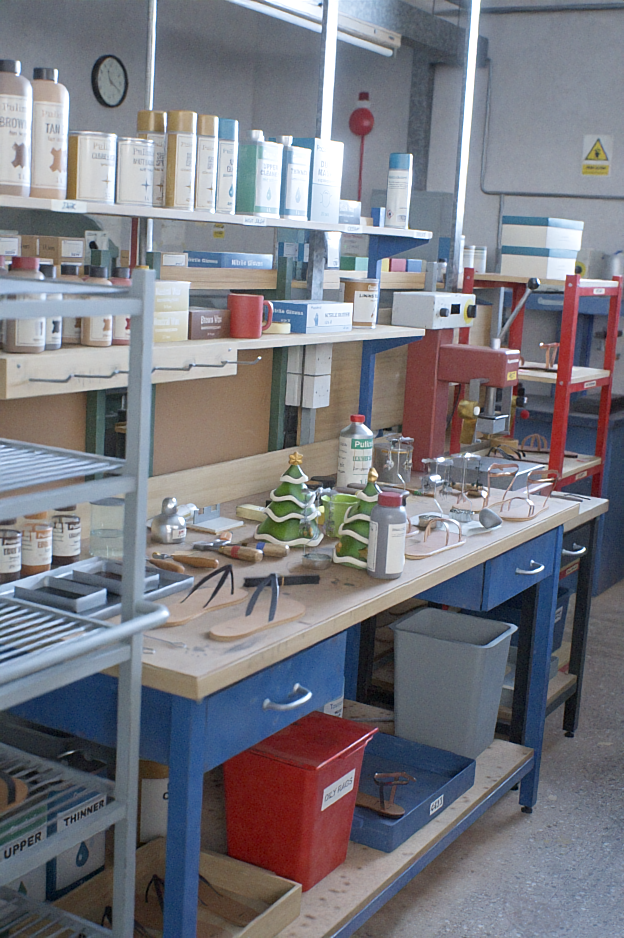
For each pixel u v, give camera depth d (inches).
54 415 103.94
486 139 251.00
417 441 150.74
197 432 122.19
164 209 94.69
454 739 131.06
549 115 244.38
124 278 96.68
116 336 95.70
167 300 101.27
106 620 82.91
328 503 99.61
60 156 89.14
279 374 131.93
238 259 125.68
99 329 93.38
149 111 99.41
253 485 126.06
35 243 104.11
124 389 209.15
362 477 129.38
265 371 131.33
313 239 131.16
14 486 64.85
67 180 92.21
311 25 192.94
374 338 127.33
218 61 265.43
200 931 95.14
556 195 244.87
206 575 95.40
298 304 119.55
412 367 149.84
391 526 96.26
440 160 257.34
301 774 99.82
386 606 94.43
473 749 130.95
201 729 76.65
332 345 142.90
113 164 93.27
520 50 245.68
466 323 151.64
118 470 72.67
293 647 82.82
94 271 93.04
